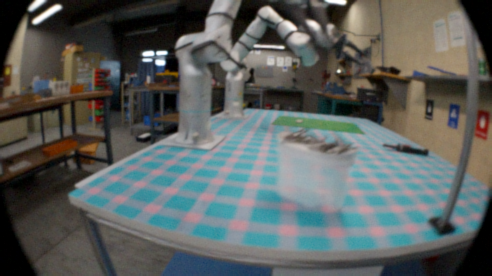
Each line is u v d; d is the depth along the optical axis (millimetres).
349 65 4262
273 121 1528
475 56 223
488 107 746
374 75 2217
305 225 387
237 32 7308
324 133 1223
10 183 1107
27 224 971
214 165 676
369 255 304
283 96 7530
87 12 4796
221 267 856
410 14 1701
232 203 462
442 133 1349
